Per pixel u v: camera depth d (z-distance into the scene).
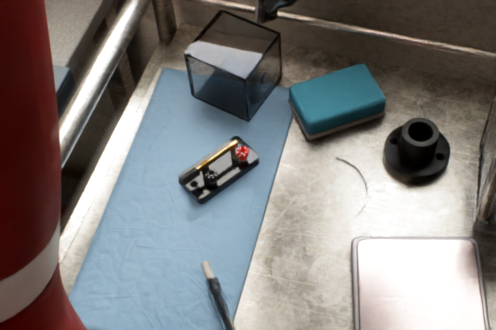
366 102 0.925
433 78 0.979
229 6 0.984
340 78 0.946
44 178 0.358
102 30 1.132
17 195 0.344
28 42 0.314
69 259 0.870
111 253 0.871
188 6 1.125
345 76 0.947
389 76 0.984
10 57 0.306
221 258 0.860
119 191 0.913
